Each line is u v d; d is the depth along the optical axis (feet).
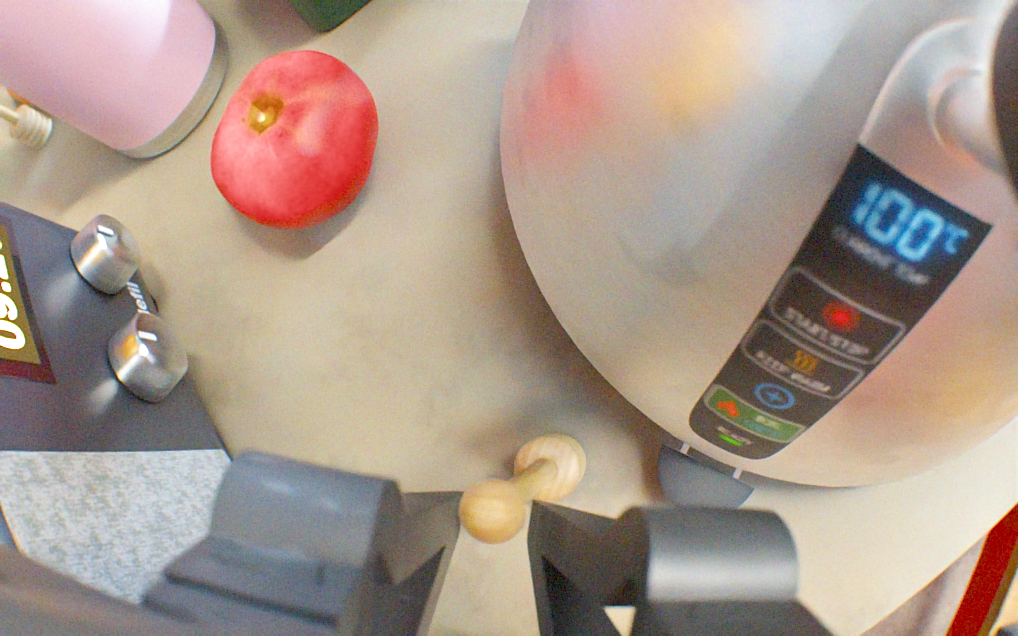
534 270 0.623
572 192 0.475
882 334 0.323
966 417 0.383
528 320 0.738
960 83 0.199
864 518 0.634
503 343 0.738
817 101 0.265
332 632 0.165
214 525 0.210
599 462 0.699
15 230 0.519
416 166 0.792
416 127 0.801
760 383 0.417
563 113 0.450
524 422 0.720
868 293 0.307
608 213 0.440
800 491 0.654
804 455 0.487
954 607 2.946
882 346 0.331
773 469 0.541
